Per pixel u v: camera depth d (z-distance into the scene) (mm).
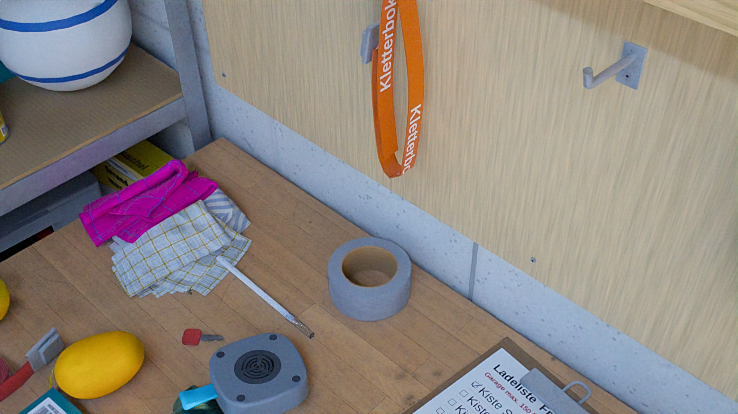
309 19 1005
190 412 932
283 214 1214
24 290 1107
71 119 1232
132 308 1080
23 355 1024
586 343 973
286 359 963
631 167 762
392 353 1020
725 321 776
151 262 1116
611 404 960
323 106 1081
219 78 1246
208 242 1144
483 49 821
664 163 733
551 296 975
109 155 1233
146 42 1410
